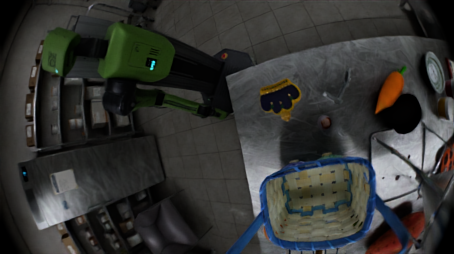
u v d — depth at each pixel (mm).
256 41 1118
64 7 751
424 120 101
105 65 305
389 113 163
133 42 320
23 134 553
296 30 929
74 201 837
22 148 519
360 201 154
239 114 333
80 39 213
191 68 804
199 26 1387
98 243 1067
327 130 241
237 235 1519
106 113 1671
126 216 1713
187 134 1666
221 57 1038
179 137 1745
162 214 1460
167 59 455
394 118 136
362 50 173
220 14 1237
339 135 229
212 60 926
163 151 1965
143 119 2157
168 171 1977
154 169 1861
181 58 702
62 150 1169
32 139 629
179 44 651
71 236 777
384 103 146
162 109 1854
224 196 1522
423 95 94
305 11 844
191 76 833
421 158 108
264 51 1101
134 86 414
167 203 1557
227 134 1396
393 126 144
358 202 163
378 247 136
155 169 1875
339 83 216
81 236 1043
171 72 697
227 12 1195
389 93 136
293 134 278
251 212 1378
